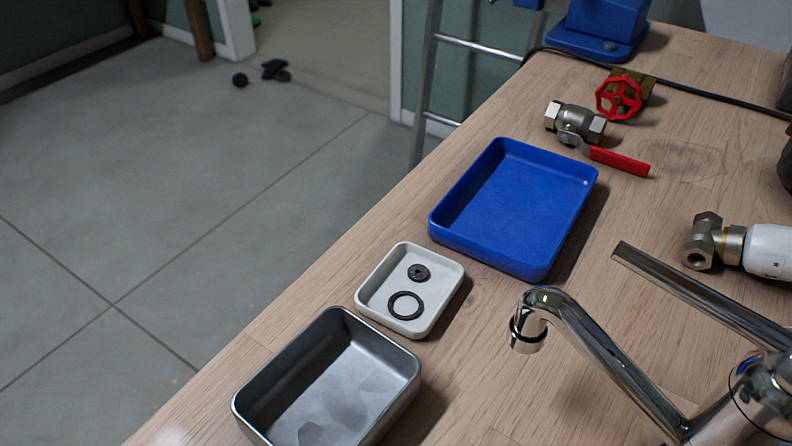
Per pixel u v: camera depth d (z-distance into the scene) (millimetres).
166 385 1336
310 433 356
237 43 2598
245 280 1596
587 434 358
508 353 406
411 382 350
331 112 2303
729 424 259
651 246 491
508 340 340
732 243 449
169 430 360
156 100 2381
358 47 2781
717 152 603
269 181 1948
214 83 2496
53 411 1279
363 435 323
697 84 723
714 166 584
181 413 369
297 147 2108
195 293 1558
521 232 501
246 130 2198
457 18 1800
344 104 2353
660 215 523
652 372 394
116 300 1537
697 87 716
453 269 461
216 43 2665
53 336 1442
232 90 2446
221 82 2503
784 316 431
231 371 394
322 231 1753
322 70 2590
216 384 386
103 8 2717
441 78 1991
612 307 439
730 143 617
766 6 1240
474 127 639
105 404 1295
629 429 361
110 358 1392
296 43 2818
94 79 2532
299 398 375
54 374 1355
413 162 1883
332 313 399
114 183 1939
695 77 738
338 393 378
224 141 2139
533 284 457
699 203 537
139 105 2350
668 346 410
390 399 375
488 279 461
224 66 2624
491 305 440
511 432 360
